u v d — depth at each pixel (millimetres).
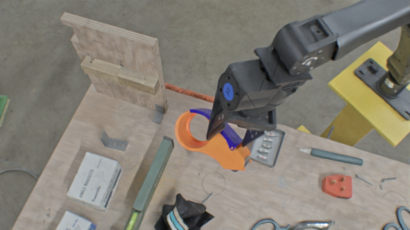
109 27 626
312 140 842
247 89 479
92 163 733
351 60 1937
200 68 1872
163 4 2064
